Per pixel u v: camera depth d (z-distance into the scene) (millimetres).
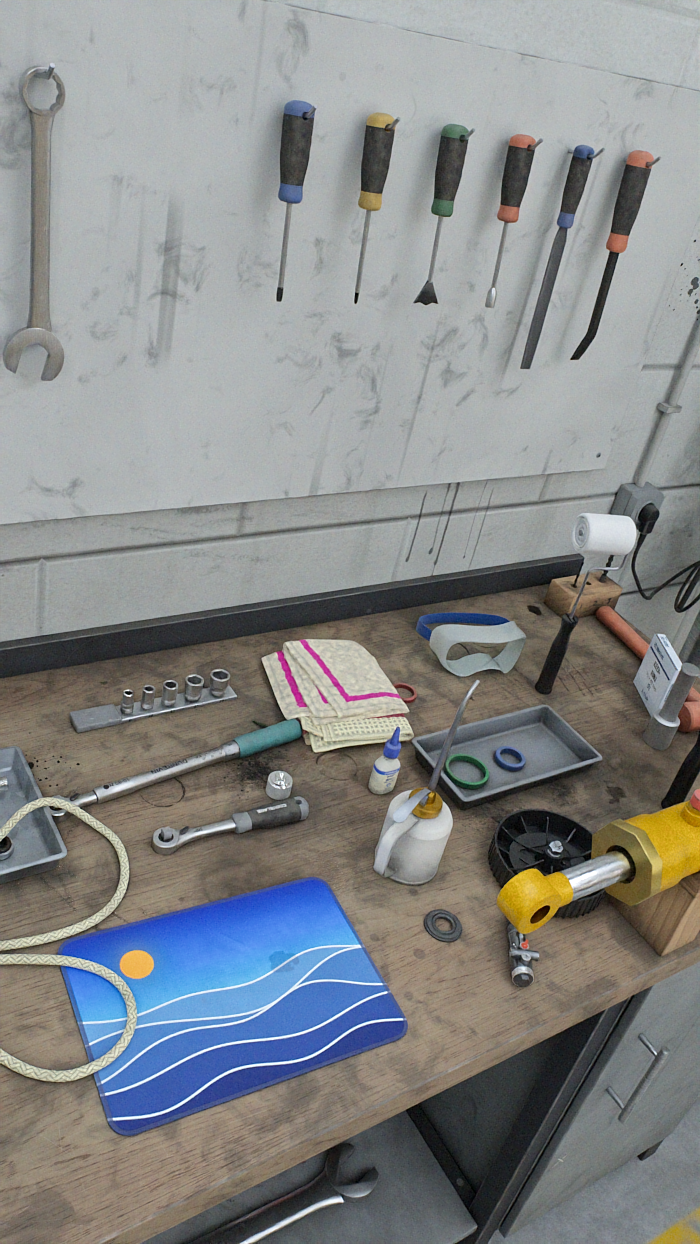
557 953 1146
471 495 1663
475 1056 1014
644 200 1465
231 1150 885
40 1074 898
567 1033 1348
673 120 1408
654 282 1573
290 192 1118
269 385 1306
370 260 1278
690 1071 1630
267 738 1316
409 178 1241
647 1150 1904
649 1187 1884
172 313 1178
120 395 1203
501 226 1356
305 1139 907
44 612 1350
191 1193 848
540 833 1287
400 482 1531
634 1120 1620
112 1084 910
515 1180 1516
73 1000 972
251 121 1098
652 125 1394
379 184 1170
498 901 999
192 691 1364
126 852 1142
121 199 1073
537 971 1119
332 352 1328
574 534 1440
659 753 1509
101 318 1136
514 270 1411
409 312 1357
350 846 1221
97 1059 919
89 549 1329
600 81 1307
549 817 1302
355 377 1372
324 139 1154
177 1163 866
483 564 1783
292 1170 1609
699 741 1333
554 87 1276
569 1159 1542
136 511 1309
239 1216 1535
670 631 2276
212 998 1005
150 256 1125
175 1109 903
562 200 1352
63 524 1287
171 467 1299
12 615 1325
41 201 1004
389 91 1162
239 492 1380
